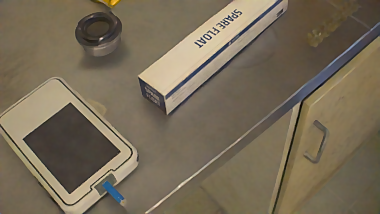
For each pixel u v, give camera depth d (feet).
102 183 1.676
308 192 4.103
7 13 2.408
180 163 1.794
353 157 5.054
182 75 1.868
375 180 4.862
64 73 2.111
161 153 1.826
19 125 1.838
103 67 2.119
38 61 2.169
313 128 2.801
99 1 2.390
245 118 1.905
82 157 1.734
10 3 2.459
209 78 2.032
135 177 1.767
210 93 1.993
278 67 2.063
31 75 2.117
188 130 1.885
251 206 3.977
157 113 1.944
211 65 1.976
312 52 2.108
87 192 1.645
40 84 1.966
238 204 4.237
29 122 1.844
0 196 1.739
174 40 2.198
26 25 2.335
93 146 1.761
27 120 1.851
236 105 1.948
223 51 1.989
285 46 2.139
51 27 2.310
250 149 3.275
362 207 4.683
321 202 4.754
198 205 4.821
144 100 1.990
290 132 2.724
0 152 1.865
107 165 1.705
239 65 2.081
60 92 1.931
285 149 2.880
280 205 3.630
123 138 1.774
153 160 1.808
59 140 1.786
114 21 2.134
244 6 2.102
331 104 2.751
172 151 1.829
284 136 2.750
